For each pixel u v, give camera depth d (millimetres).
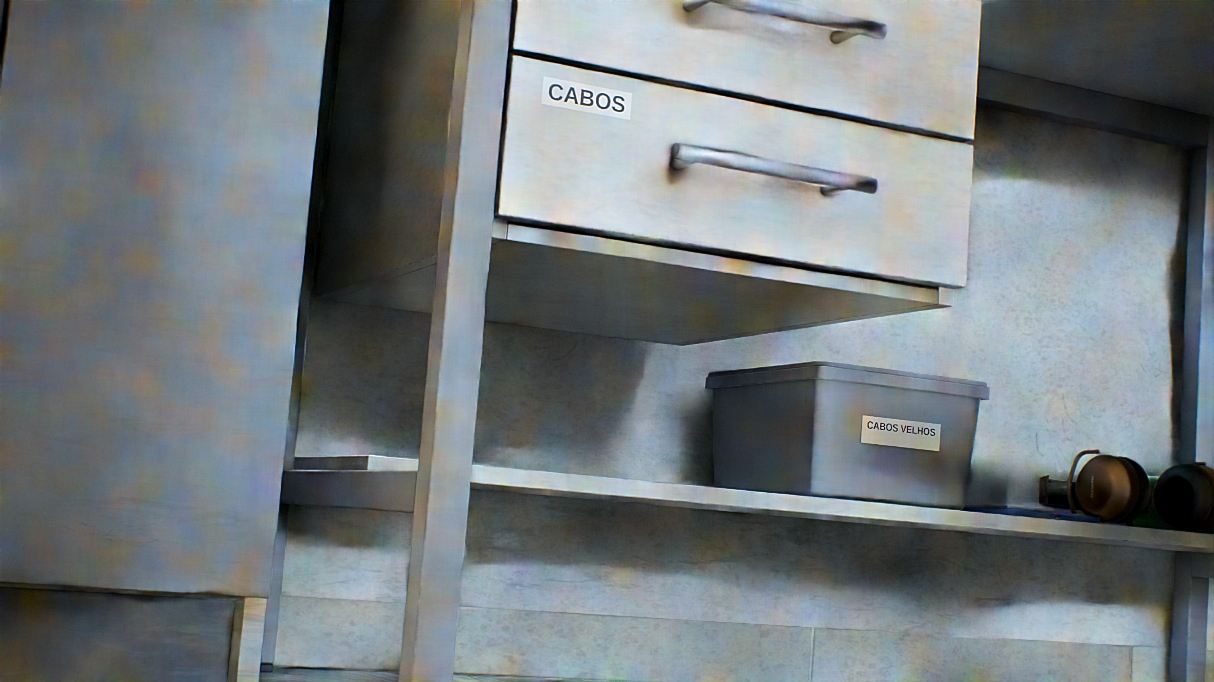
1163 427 2145
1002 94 2018
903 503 1664
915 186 1349
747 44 1297
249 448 1359
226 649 1390
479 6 1210
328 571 1704
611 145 1245
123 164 1336
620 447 1843
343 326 1729
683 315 1566
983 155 2064
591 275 1365
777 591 1906
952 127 1367
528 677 1781
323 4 1411
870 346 1979
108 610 1355
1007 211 2072
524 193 1214
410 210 1400
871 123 1350
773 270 1311
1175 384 2158
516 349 1803
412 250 1381
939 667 1983
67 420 1305
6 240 1297
